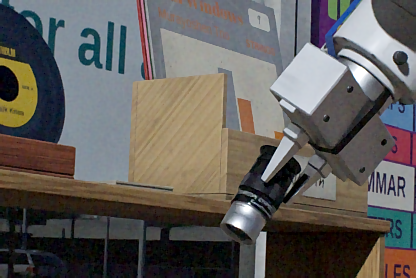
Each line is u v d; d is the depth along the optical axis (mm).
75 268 3226
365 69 886
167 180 1306
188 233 4373
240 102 1510
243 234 894
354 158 905
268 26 1627
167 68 1390
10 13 1122
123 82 2305
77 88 2190
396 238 3291
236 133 1275
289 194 908
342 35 883
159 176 1315
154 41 1382
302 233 1586
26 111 1105
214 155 1269
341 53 893
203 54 1465
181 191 1292
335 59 842
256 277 2669
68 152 1099
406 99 901
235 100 1501
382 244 1516
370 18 874
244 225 866
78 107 2191
